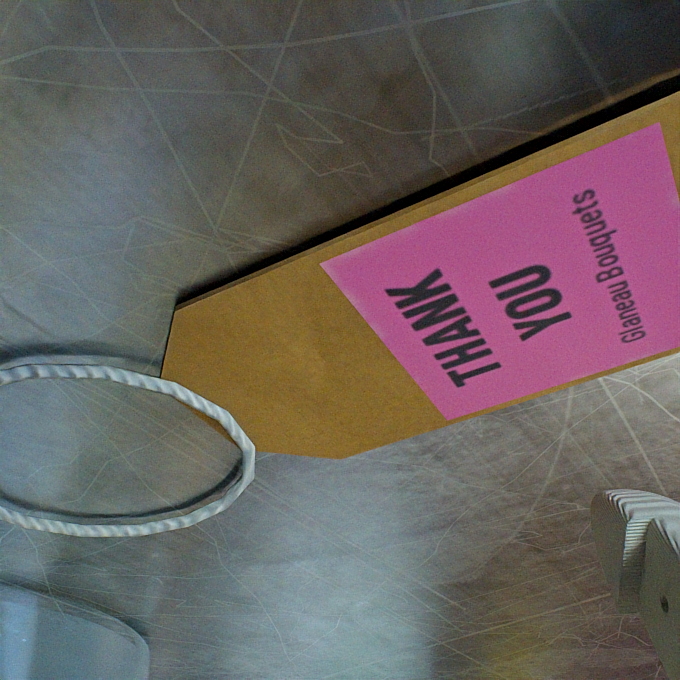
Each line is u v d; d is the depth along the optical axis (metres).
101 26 0.072
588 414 0.129
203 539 0.157
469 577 0.181
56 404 0.118
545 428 0.132
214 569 0.169
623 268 0.099
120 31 0.072
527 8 0.073
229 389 0.115
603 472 0.145
